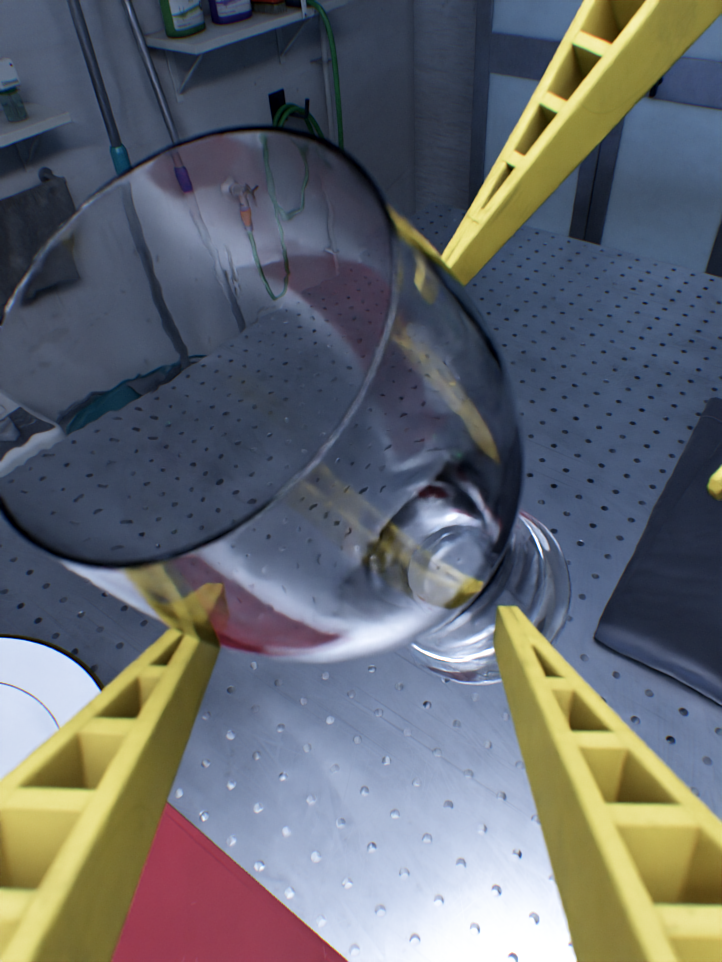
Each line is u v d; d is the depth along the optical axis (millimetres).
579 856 81
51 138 1418
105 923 76
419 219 1056
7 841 78
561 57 156
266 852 436
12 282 1413
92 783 94
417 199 2559
